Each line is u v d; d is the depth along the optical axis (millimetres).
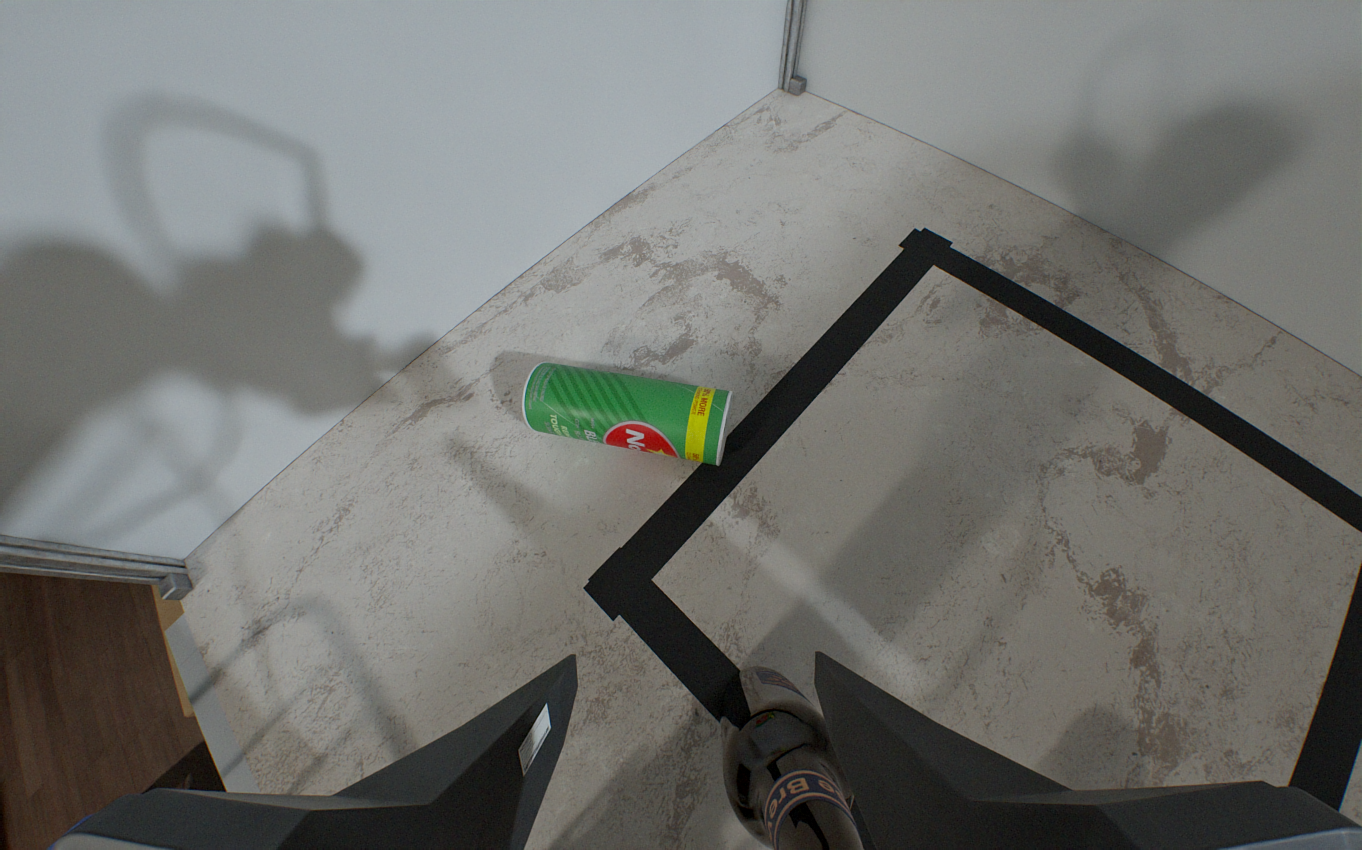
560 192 451
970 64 435
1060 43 371
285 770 300
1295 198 324
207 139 229
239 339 309
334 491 392
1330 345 368
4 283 194
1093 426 365
